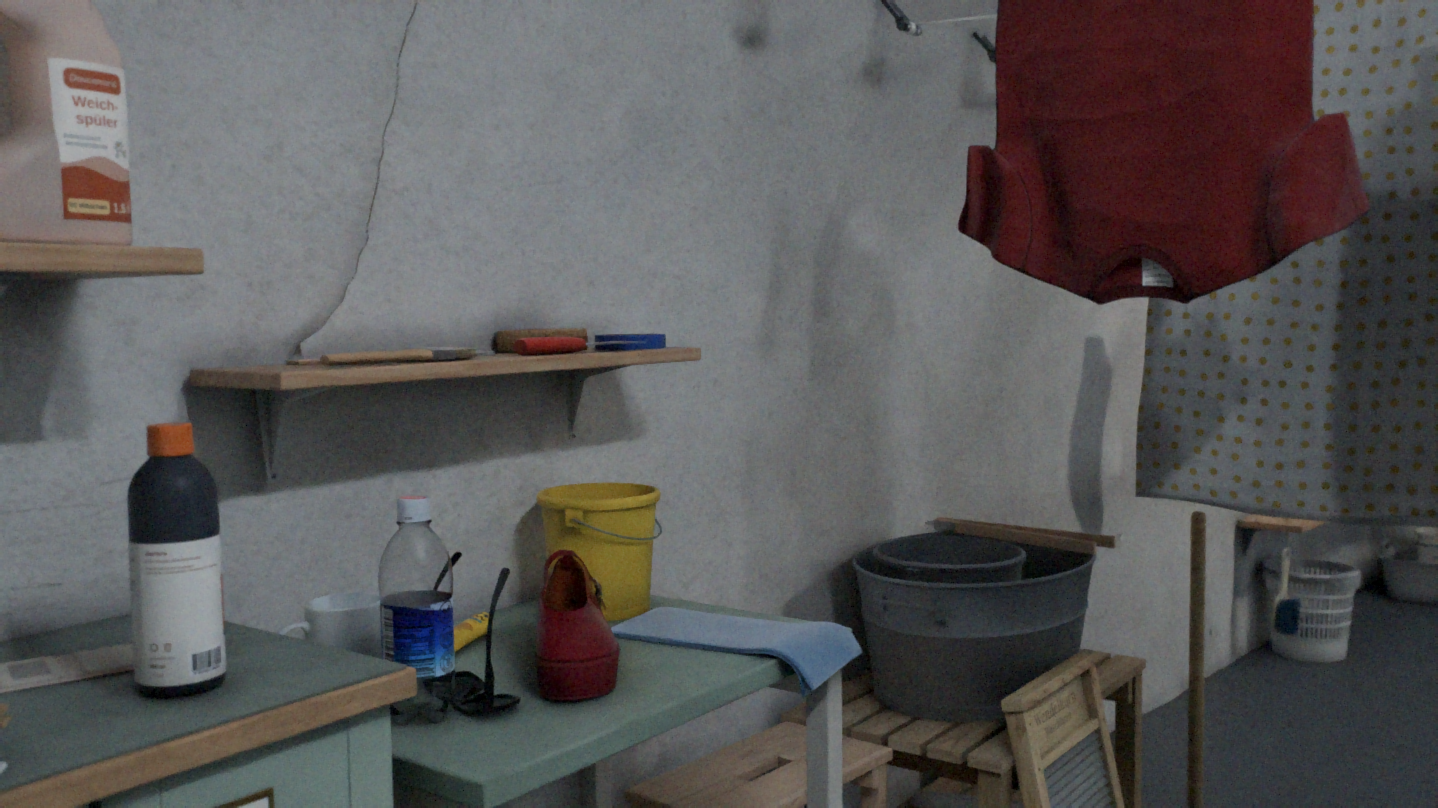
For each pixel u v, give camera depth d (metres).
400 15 1.338
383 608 1.224
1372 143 1.561
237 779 0.970
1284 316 1.623
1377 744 3.327
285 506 1.423
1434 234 1.519
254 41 1.234
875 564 2.462
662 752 2.010
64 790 0.845
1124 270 1.434
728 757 2.015
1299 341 1.619
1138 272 1.426
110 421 1.245
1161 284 1.418
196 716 0.954
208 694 1.008
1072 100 1.440
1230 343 1.665
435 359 1.372
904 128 2.245
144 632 0.992
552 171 1.627
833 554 2.408
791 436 2.260
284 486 1.418
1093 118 1.426
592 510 1.593
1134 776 2.517
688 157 1.827
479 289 1.594
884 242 2.381
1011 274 2.838
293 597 1.443
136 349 1.253
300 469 1.433
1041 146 1.481
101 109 1.018
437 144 1.465
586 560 1.609
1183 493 1.716
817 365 2.297
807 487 2.321
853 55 1.993
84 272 0.984
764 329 2.135
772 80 1.880
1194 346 1.692
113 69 1.030
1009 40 1.488
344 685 1.031
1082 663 2.195
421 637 1.216
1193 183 1.367
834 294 2.294
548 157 1.611
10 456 1.173
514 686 1.348
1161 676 3.678
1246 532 4.126
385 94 1.377
